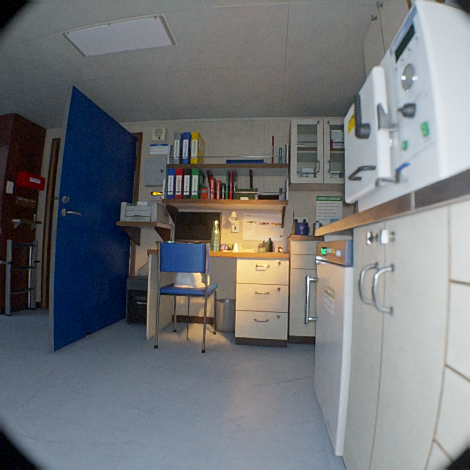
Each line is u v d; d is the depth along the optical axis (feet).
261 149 9.351
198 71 6.917
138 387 4.745
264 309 7.058
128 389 4.641
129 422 3.686
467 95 1.376
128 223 8.206
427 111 1.489
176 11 4.907
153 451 3.126
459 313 1.169
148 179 9.446
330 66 6.501
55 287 6.016
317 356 4.335
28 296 9.478
